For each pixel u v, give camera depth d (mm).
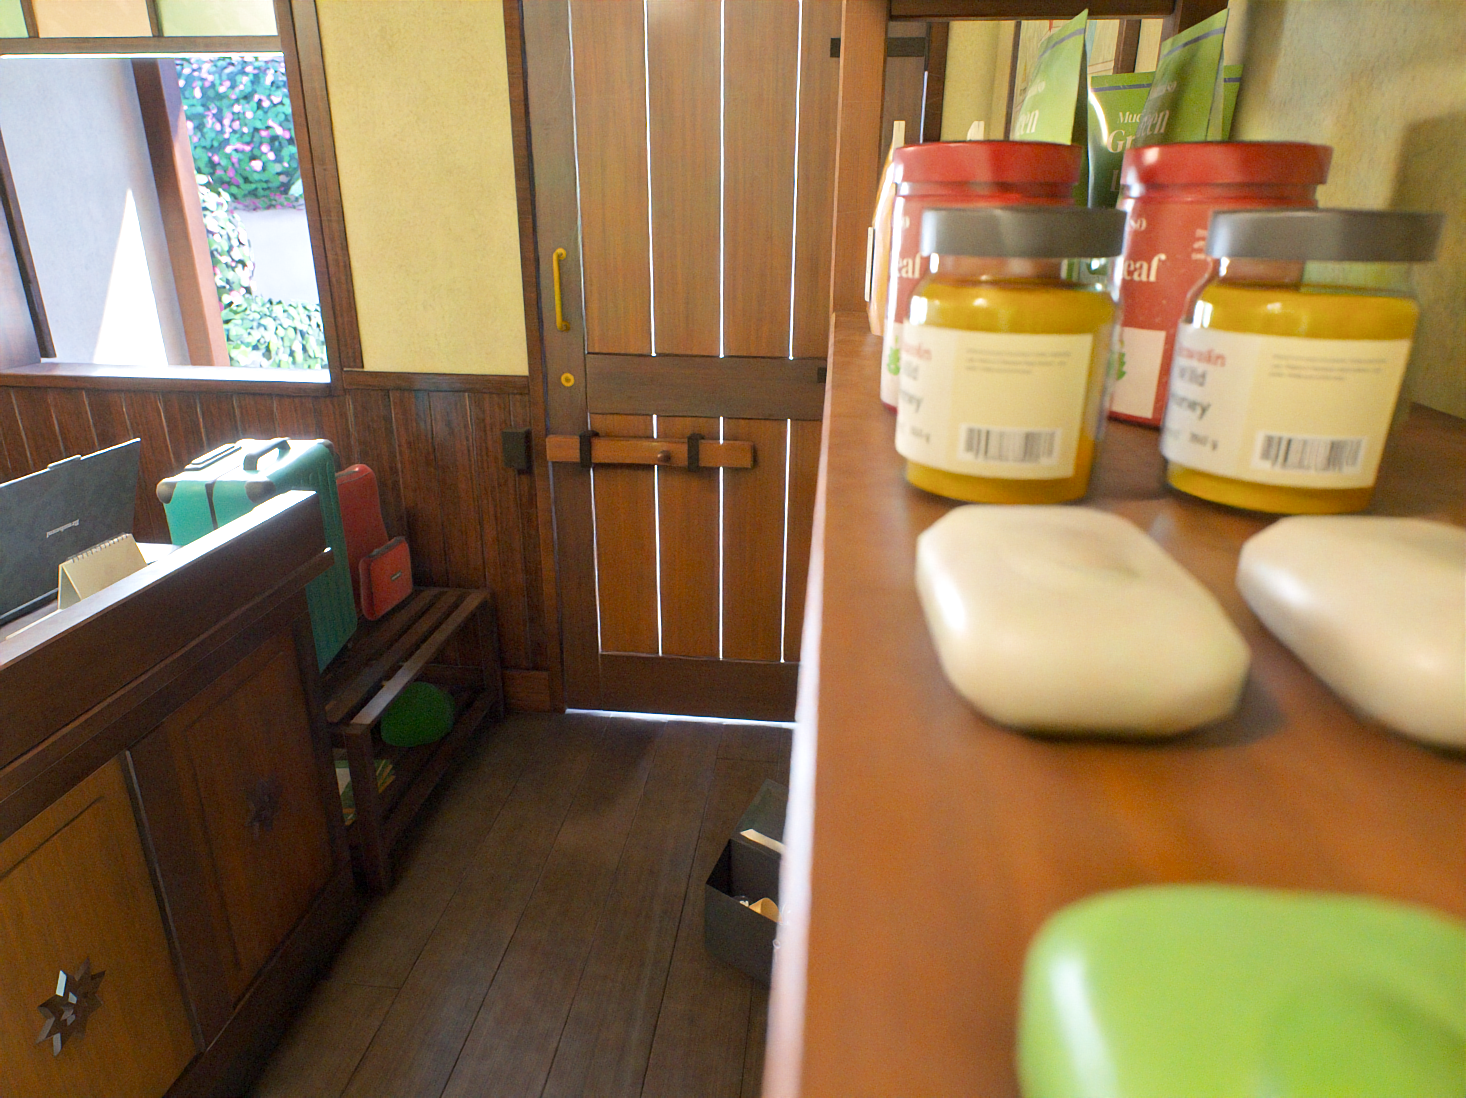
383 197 2338
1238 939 94
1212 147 371
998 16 782
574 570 2645
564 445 2463
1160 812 154
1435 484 338
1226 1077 79
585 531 2599
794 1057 109
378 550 2382
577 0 2145
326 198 2347
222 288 5607
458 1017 1762
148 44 2277
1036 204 384
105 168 3728
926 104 2124
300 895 1759
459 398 2497
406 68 2227
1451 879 139
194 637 1349
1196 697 164
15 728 1053
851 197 835
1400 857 144
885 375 440
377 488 2459
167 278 4101
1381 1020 85
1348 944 94
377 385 2501
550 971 1870
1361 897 135
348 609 2190
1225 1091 78
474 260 2369
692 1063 1672
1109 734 174
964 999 117
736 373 2398
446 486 2590
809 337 2354
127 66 3819
